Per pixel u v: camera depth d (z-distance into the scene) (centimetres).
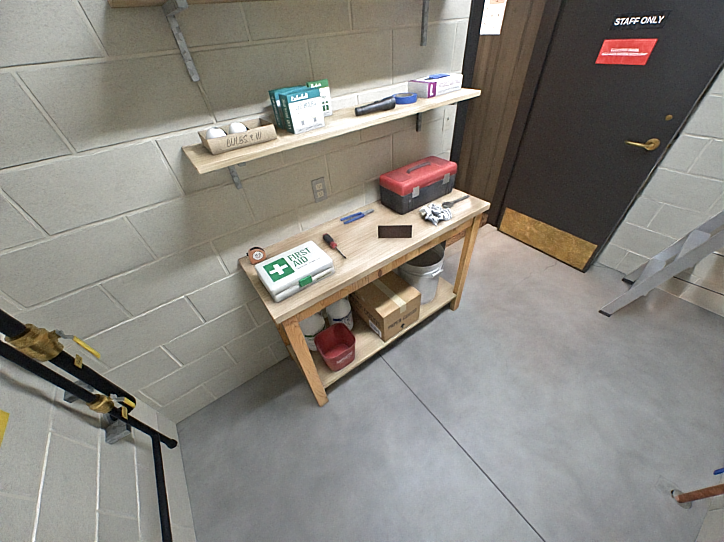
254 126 97.6
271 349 174.6
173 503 119.8
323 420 155.4
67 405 93.2
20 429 74.4
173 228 105.4
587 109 178.0
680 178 173.4
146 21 75.0
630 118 163.4
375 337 172.7
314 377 139.5
